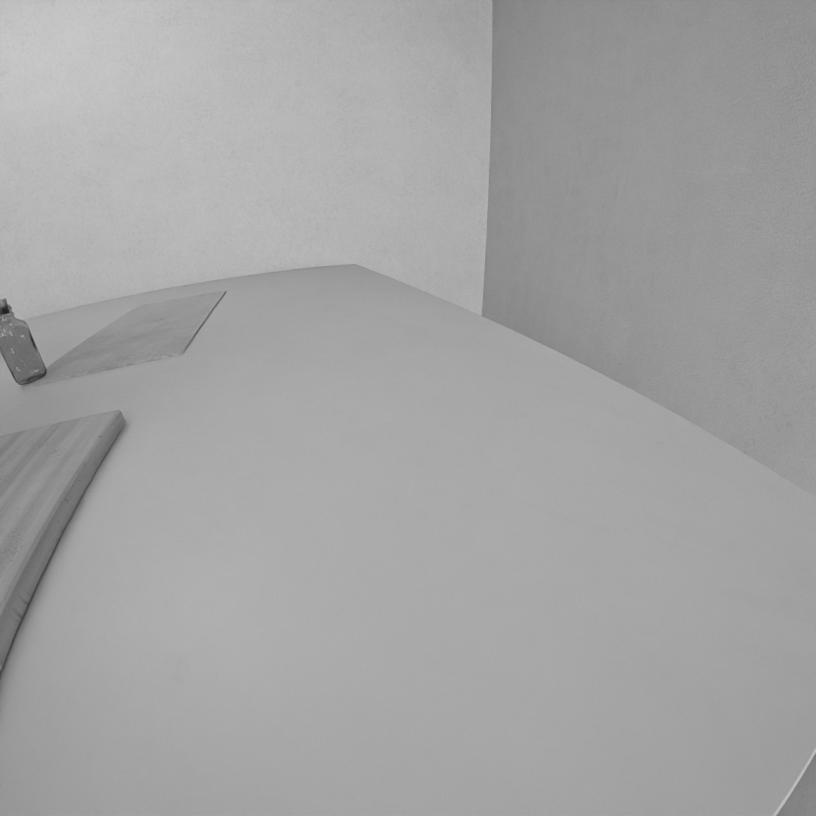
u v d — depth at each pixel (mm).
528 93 839
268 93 776
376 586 120
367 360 316
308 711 80
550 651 95
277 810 56
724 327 553
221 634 98
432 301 542
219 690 82
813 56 258
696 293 592
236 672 88
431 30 817
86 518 137
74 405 245
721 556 119
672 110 505
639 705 76
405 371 293
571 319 956
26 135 556
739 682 75
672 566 118
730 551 120
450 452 193
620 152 652
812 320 399
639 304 731
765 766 52
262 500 158
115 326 490
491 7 820
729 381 564
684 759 60
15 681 67
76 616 94
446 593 117
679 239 594
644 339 740
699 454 183
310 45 741
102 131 648
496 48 882
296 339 378
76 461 157
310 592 116
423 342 360
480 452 192
